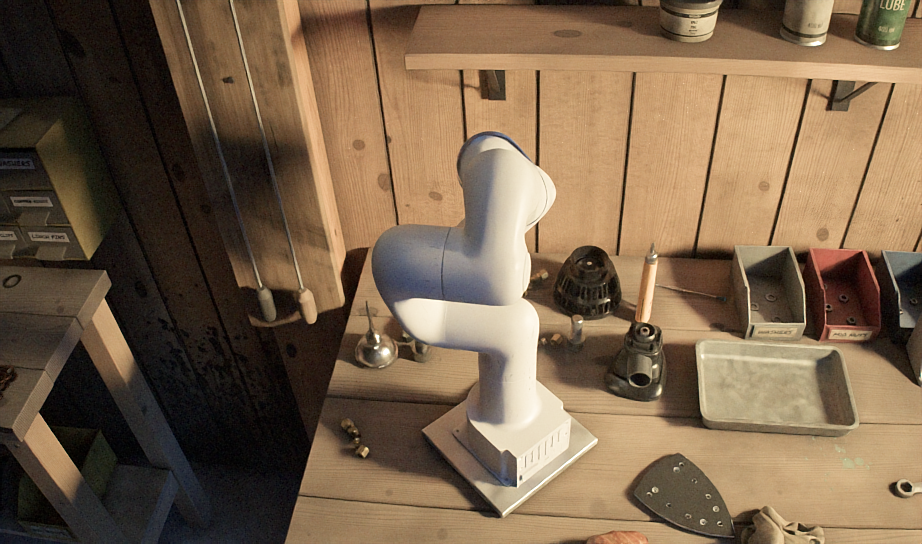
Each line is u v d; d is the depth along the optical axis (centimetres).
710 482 110.7
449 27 113.3
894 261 135.3
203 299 173.9
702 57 102.6
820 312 129.3
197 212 156.1
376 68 130.2
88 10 127.2
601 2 116.3
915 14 109.8
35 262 173.0
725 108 125.6
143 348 189.0
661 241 146.1
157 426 177.9
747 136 128.5
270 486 215.5
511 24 112.8
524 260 81.5
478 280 80.4
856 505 106.6
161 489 181.5
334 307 145.6
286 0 116.6
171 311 178.2
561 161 137.0
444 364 132.0
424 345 130.9
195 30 109.6
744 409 120.3
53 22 129.5
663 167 135.0
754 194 136.2
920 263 134.6
